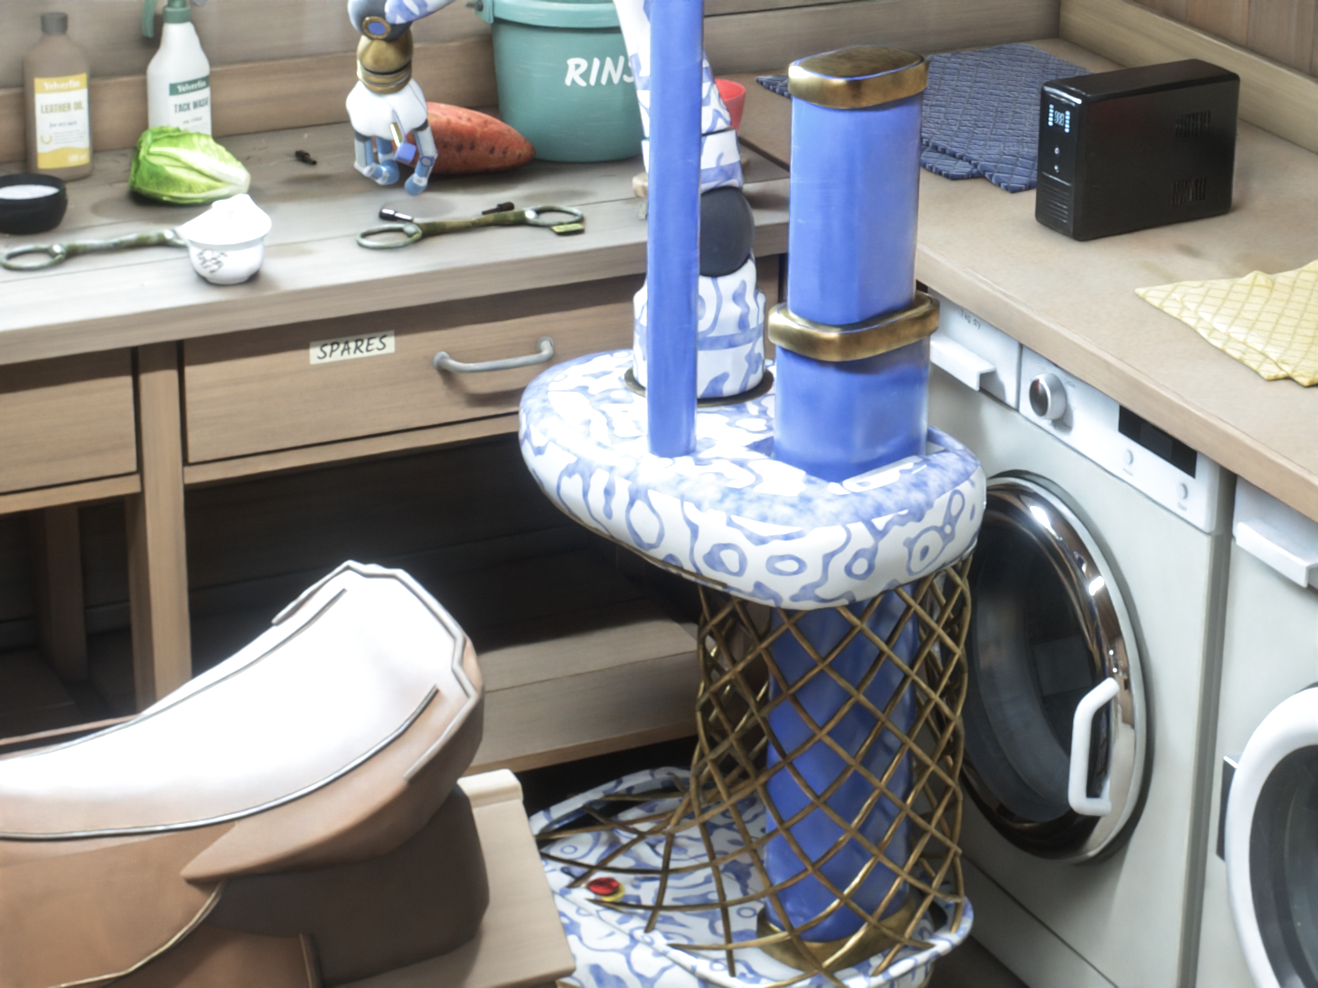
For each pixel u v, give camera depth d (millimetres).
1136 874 3603
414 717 2286
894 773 3405
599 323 3738
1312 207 3917
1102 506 3573
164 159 3718
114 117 3934
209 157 3739
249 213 3538
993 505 3688
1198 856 3522
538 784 4328
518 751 3879
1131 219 3784
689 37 3119
